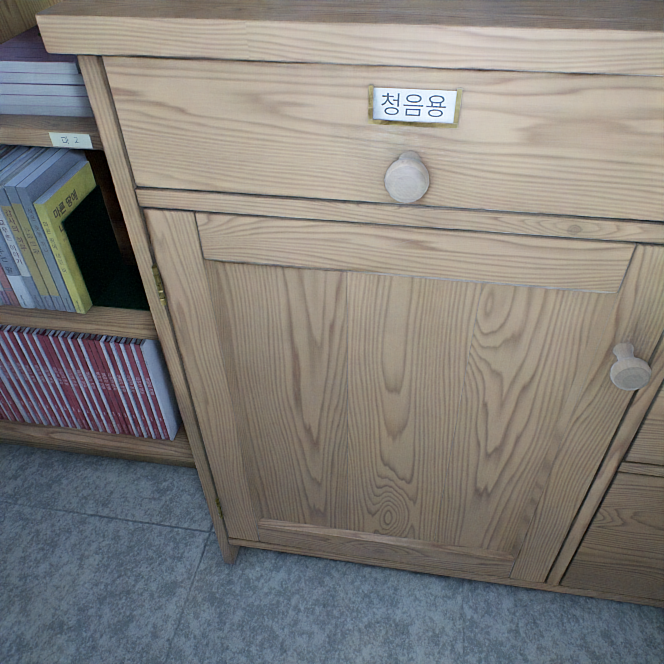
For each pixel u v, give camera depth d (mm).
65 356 975
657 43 381
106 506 1100
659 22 392
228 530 935
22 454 1192
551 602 955
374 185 497
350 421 722
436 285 567
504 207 492
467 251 526
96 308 906
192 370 693
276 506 881
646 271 510
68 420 1099
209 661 896
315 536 905
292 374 683
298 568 1004
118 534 1056
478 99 438
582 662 887
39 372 1016
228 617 945
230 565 1010
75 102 689
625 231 489
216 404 728
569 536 795
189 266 589
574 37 387
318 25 407
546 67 401
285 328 636
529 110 437
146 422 1063
